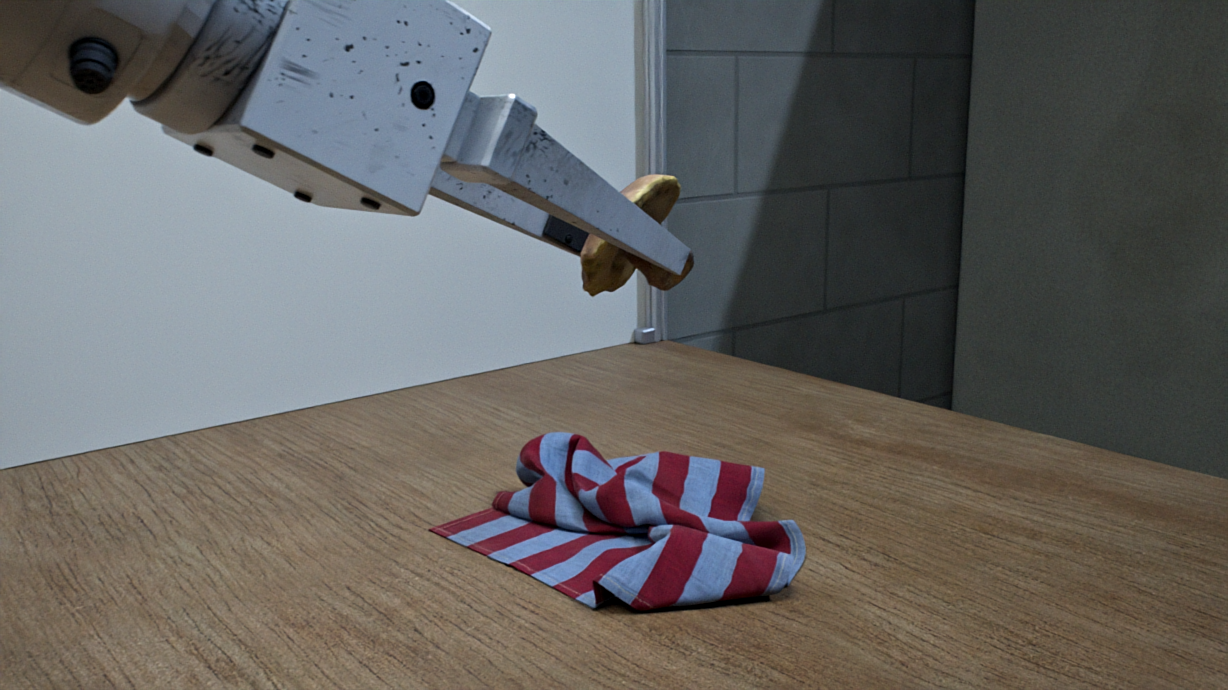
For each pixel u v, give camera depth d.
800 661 0.584
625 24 1.241
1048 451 0.913
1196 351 1.607
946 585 0.670
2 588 0.686
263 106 0.289
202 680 0.575
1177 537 0.736
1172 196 1.601
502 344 1.207
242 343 1.018
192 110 0.296
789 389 1.113
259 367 1.033
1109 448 1.741
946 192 1.859
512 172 0.324
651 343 1.324
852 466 0.884
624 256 0.423
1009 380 1.869
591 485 0.788
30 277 0.895
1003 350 1.870
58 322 0.914
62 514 0.807
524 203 0.417
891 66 1.715
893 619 0.629
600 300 1.286
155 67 0.285
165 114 0.299
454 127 0.327
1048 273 1.780
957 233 1.900
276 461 0.917
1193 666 0.573
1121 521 0.764
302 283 1.046
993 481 0.845
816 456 0.909
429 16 0.316
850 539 0.741
